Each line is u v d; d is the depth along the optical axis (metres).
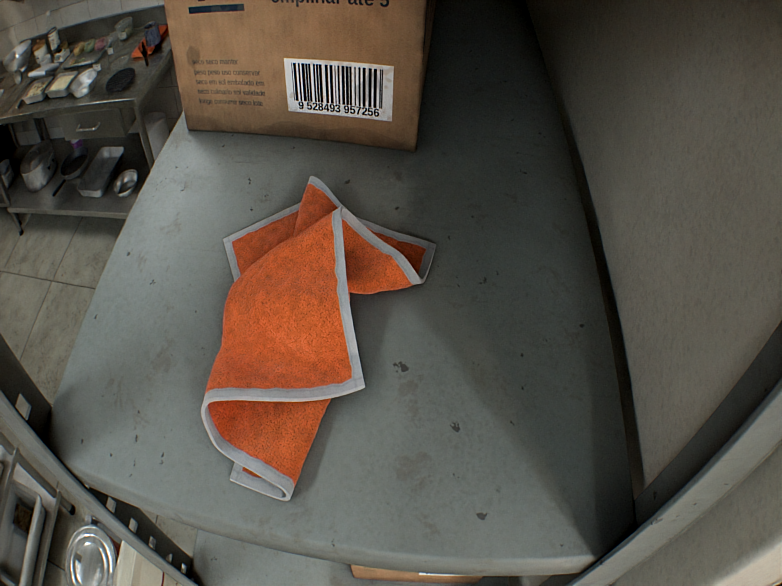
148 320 0.311
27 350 2.023
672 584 0.224
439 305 0.337
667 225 0.287
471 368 0.311
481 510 0.259
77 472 0.248
